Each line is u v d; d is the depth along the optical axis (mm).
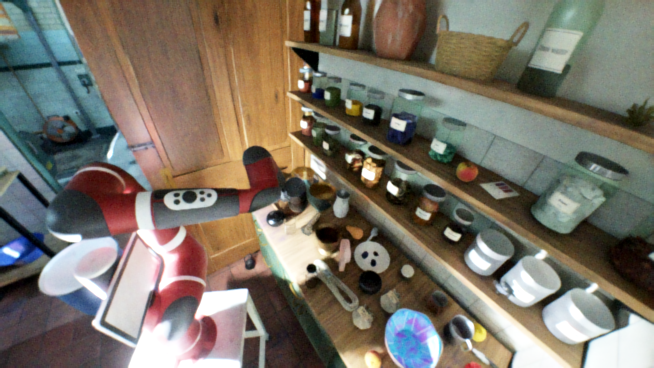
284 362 1351
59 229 329
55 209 329
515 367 721
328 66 1216
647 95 370
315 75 1096
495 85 475
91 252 419
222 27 975
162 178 1159
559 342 505
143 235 577
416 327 839
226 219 1611
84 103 3276
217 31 963
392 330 825
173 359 707
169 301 566
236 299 924
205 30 932
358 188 999
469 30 610
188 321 582
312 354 1405
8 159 1353
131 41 794
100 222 359
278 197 602
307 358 1383
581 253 423
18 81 2592
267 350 1398
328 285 974
